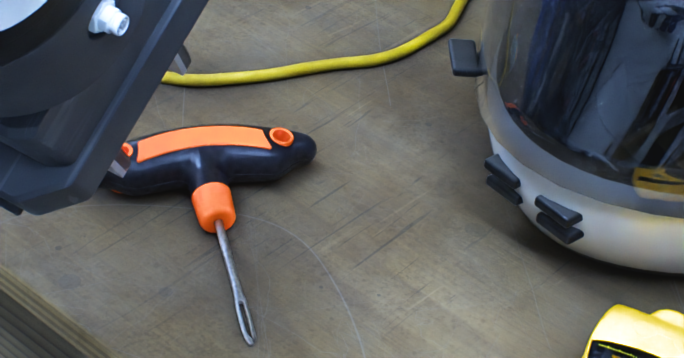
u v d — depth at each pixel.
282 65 0.786
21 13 0.319
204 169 0.665
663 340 0.583
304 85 0.772
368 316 0.625
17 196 0.472
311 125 0.741
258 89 0.764
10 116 0.419
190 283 0.632
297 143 0.688
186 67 0.564
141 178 0.661
